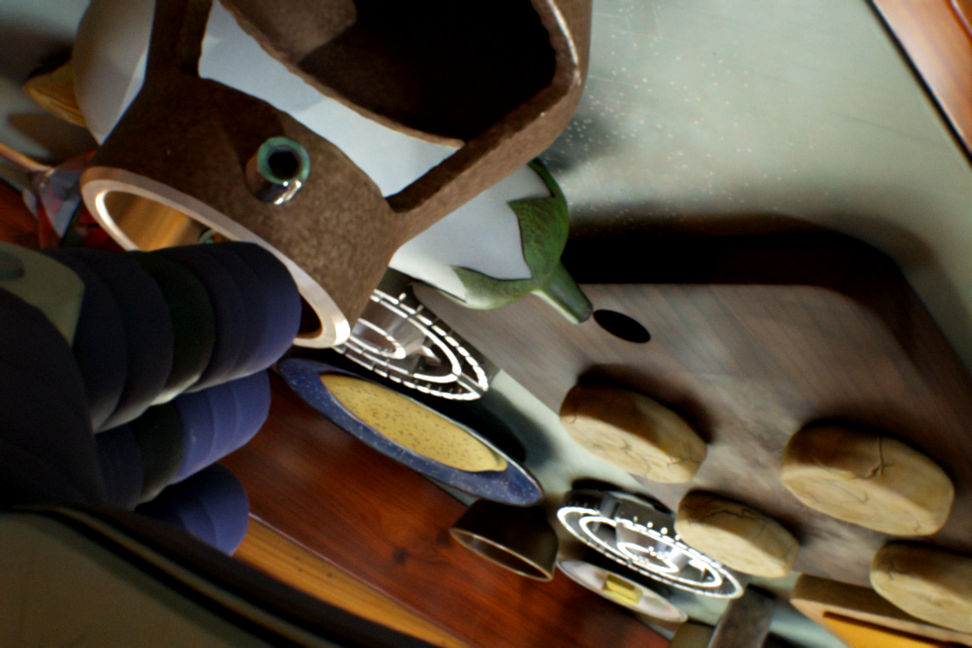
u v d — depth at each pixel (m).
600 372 0.430
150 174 0.156
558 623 0.972
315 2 0.227
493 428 0.653
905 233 0.284
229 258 0.091
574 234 0.378
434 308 0.452
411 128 0.231
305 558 0.834
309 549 0.814
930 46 0.220
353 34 0.231
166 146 0.158
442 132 0.228
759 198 0.304
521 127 0.184
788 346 0.333
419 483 0.875
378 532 0.852
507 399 0.588
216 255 0.091
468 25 0.230
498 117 0.221
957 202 0.262
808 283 0.297
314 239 0.162
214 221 0.156
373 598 0.873
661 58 0.268
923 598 0.443
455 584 0.899
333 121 0.272
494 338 0.451
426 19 0.232
